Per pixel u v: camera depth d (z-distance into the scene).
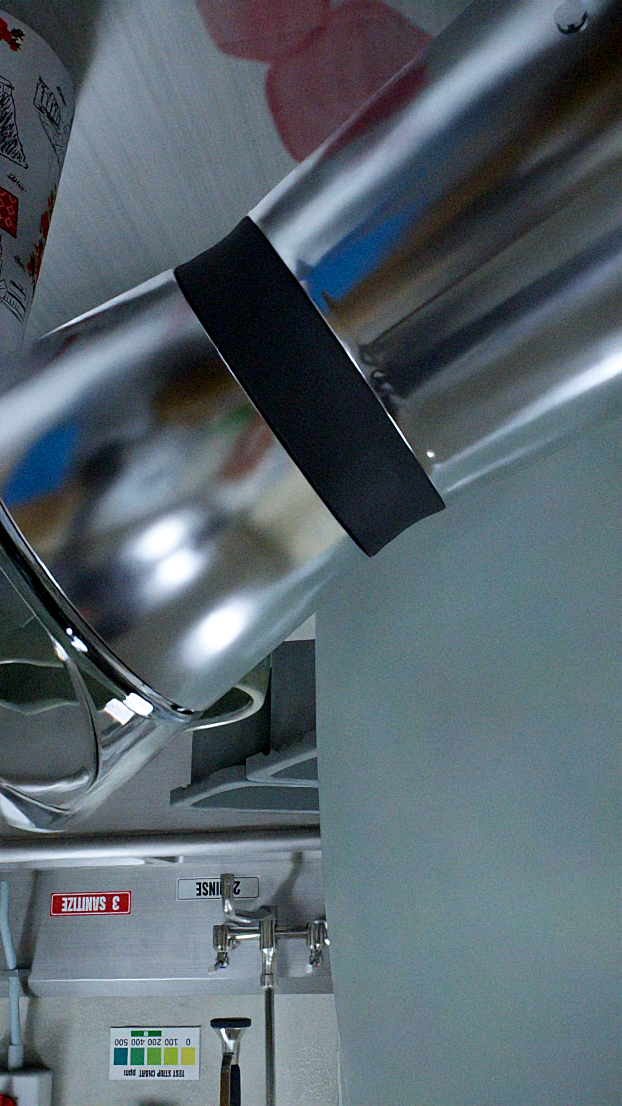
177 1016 2.400
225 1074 1.870
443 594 0.314
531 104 0.154
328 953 2.324
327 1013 2.344
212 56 0.210
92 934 2.433
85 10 0.199
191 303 0.171
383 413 0.164
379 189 0.161
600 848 0.265
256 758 1.229
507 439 0.171
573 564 0.284
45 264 0.272
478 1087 0.287
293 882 2.386
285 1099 2.304
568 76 0.152
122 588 0.164
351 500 0.171
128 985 2.396
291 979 2.326
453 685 0.304
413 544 0.326
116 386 0.166
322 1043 2.326
